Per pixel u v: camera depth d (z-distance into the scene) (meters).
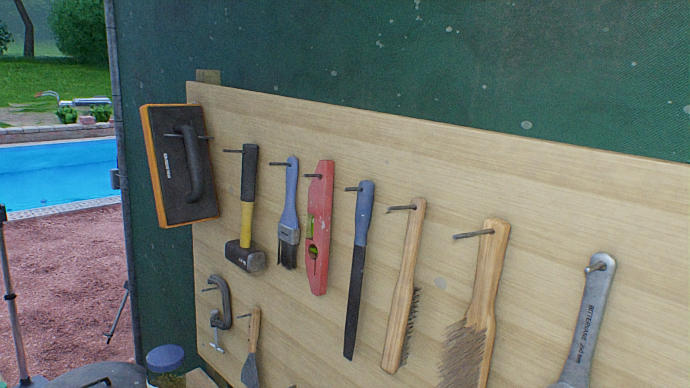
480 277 0.627
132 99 1.764
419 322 0.748
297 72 1.060
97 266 3.918
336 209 0.846
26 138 8.145
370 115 0.749
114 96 1.839
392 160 0.732
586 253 0.545
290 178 0.904
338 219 0.846
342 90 0.970
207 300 1.292
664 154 0.584
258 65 1.162
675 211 0.475
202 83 1.124
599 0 0.609
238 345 1.205
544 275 0.586
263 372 1.135
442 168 0.668
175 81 1.493
